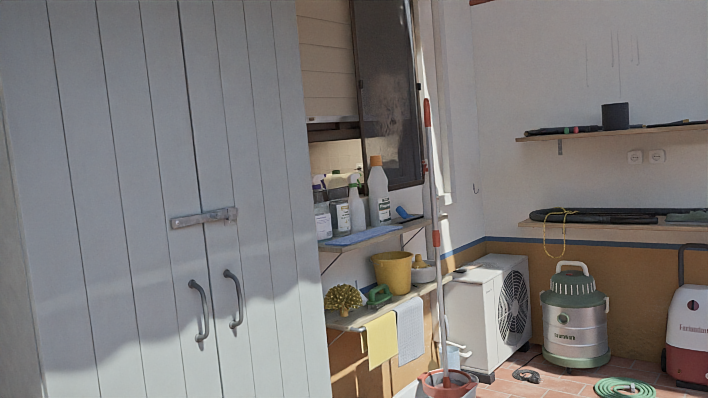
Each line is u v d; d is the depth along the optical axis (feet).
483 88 11.070
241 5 4.597
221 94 4.434
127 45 3.816
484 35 10.912
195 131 4.242
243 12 4.614
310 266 5.229
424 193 8.522
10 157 3.280
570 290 9.491
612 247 9.968
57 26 3.456
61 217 3.470
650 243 9.578
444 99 9.913
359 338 8.199
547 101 10.333
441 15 9.827
